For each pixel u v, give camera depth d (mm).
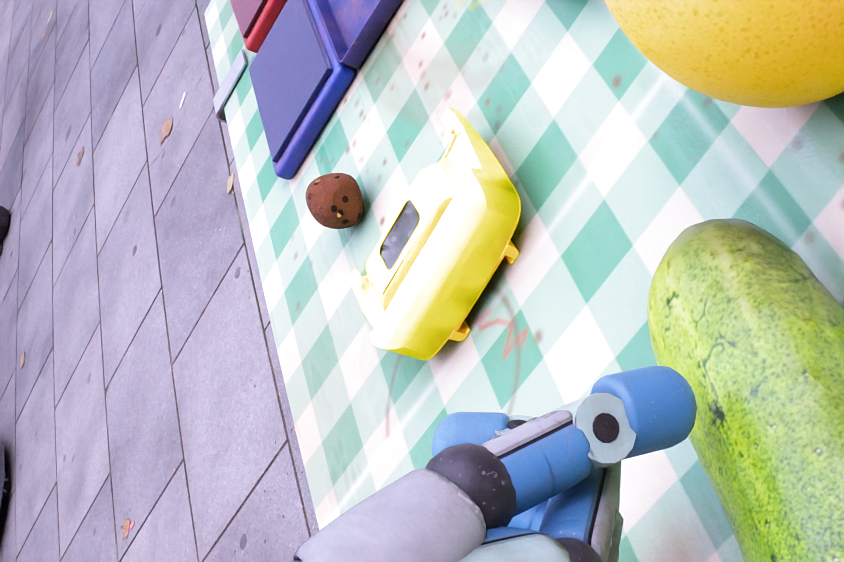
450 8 486
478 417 260
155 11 3862
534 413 363
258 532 2118
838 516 210
